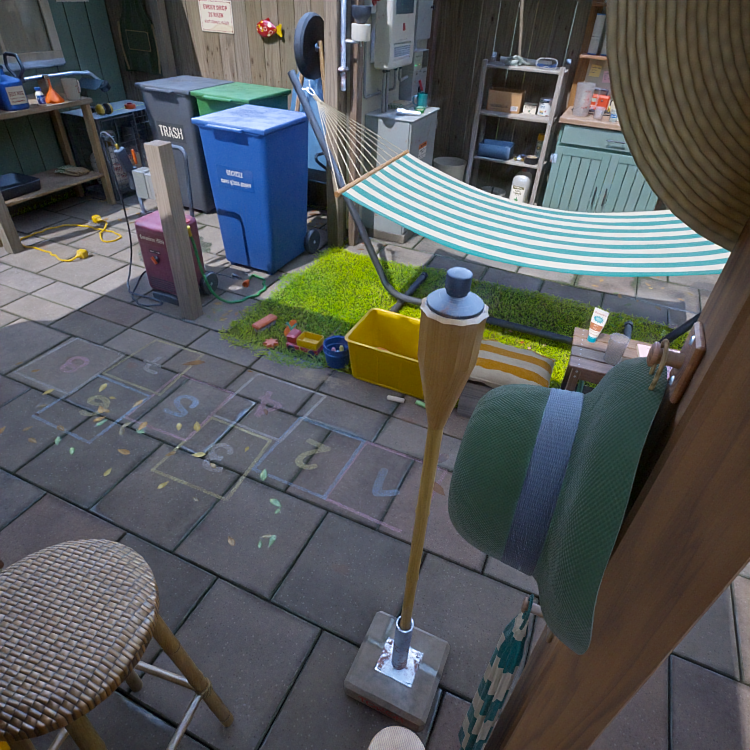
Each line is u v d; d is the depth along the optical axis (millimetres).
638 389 386
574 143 3765
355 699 1440
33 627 838
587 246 2421
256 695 1437
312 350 2696
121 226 3976
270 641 1555
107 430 2230
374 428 2314
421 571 1762
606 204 3903
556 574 388
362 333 2616
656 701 1470
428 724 1400
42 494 1946
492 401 460
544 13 3858
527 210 2831
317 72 3479
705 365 335
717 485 365
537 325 3089
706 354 340
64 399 2383
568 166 3869
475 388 2283
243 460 2128
